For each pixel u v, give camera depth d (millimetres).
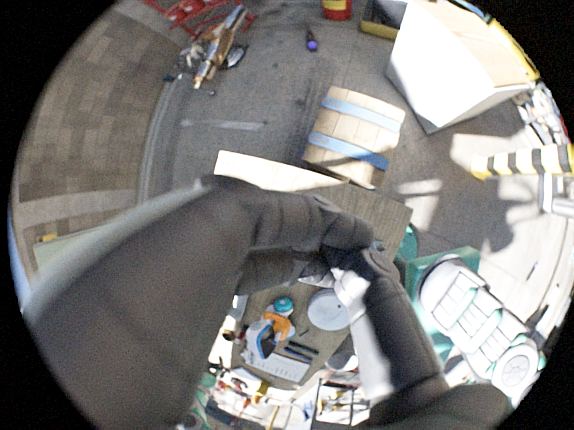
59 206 558
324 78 1014
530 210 575
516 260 730
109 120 915
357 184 958
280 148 1213
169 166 1533
